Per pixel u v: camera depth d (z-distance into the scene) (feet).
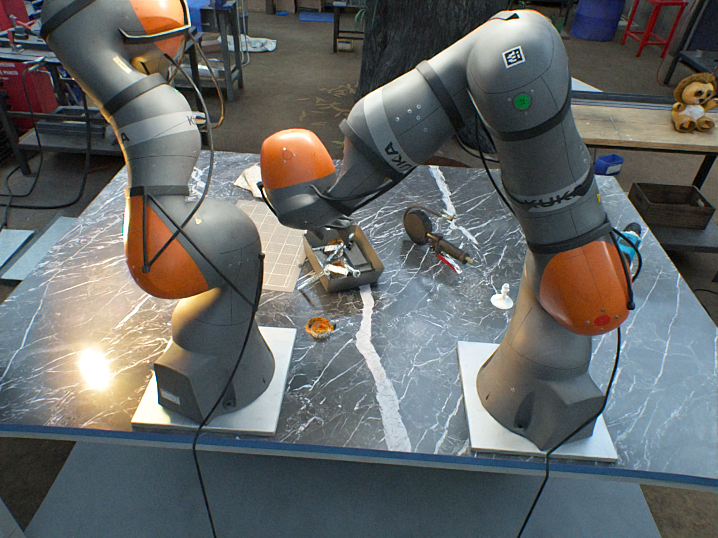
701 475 3.545
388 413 3.820
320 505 5.404
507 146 2.431
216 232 3.075
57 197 11.267
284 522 5.254
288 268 5.094
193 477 5.591
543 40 2.212
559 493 5.611
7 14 11.903
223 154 6.980
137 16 2.856
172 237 2.944
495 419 3.745
